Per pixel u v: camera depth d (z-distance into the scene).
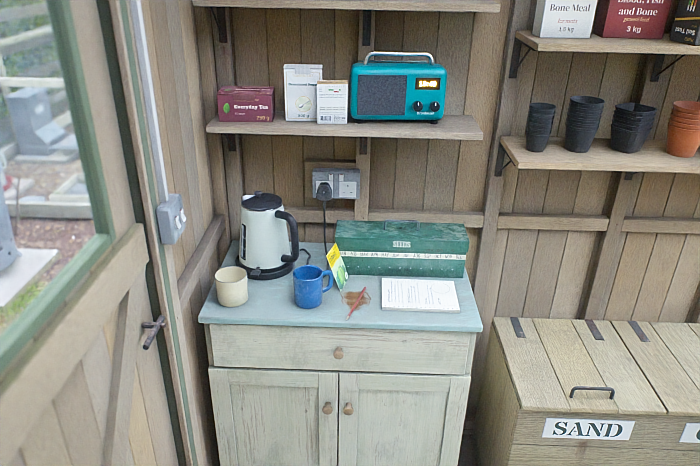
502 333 1.804
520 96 1.658
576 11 1.392
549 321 1.866
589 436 1.578
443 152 1.745
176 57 1.374
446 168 1.769
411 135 1.505
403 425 1.660
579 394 1.564
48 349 0.815
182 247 1.469
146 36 1.182
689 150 1.516
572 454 1.615
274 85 1.666
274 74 1.651
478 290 1.937
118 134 1.074
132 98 1.043
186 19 1.442
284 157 1.769
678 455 1.604
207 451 1.775
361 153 1.716
